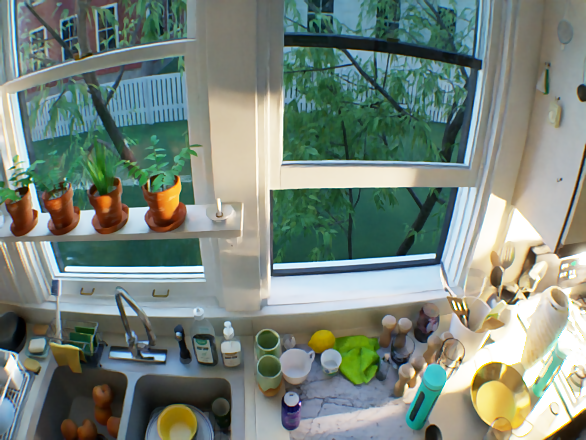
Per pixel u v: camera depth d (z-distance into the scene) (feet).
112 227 2.849
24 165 3.099
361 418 3.304
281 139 3.362
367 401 3.465
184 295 4.070
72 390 3.669
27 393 2.921
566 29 2.296
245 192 3.297
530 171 3.284
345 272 4.592
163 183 2.795
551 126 2.829
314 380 3.694
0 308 3.680
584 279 4.222
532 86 2.995
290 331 4.201
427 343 3.674
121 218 3.026
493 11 2.805
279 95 3.118
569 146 2.569
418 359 3.433
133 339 3.588
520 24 2.666
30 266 3.480
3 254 3.235
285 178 3.509
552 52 2.606
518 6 2.596
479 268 4.119
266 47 2.843
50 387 3.188
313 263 4.761
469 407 3.268
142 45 2.844
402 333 3.866
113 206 2.849
